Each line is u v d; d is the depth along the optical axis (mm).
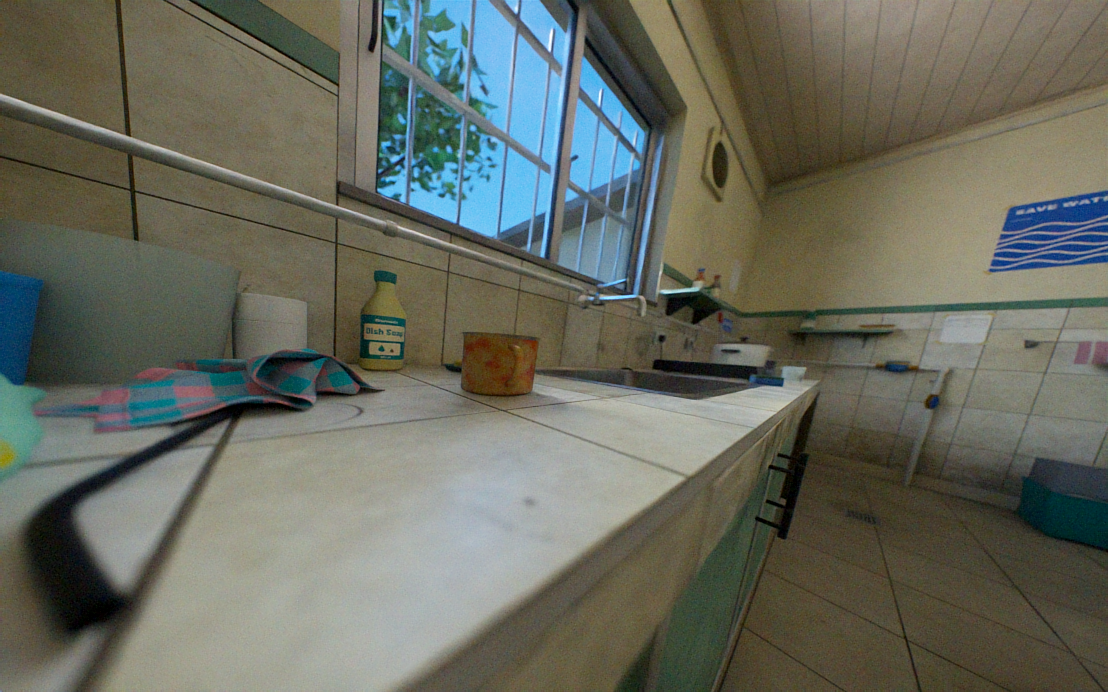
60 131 271
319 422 160
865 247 1870
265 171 406
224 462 104
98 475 81
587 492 101
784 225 2172
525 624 51
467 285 649
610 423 207
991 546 1147
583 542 74
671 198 1238
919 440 1667
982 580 947
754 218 2135
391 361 444
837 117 1597
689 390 845
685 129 1201
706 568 247
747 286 2348
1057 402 1405
